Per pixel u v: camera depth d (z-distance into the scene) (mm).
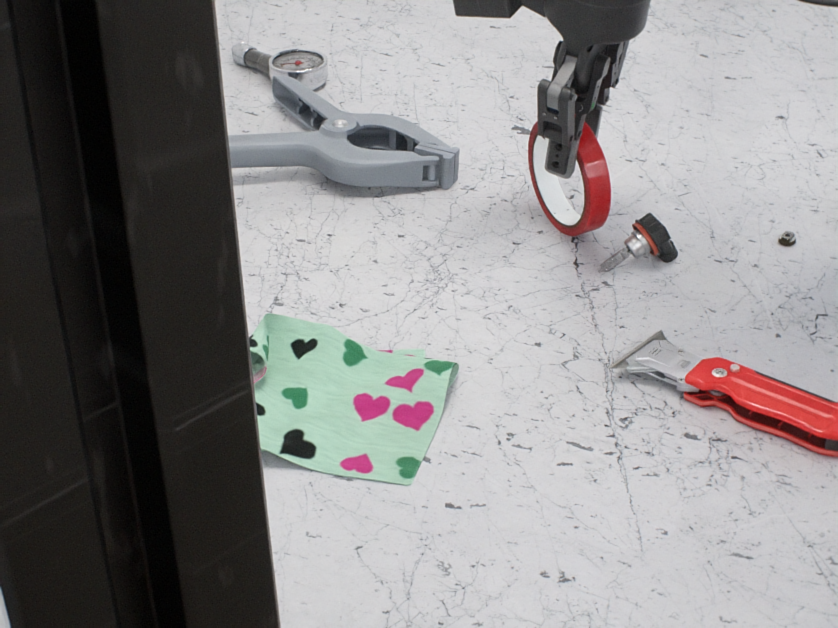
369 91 1558
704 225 1348
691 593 1004
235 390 211
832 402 1118
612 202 1381
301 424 1134
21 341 183
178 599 222
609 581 1015
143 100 182
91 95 183
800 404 1118
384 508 1077
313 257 1326
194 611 222
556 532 1053
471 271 1302
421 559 1037
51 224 192
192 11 182
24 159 174
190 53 184
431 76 1580
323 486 1097
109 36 177
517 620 991
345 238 1347
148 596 228
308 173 1435
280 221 1372
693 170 1421
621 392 1170
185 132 188
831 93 1532
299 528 1064
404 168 1388
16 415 187
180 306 198
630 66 1586
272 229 1362
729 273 1289
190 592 221
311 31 1671
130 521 220
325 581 1023
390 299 1274
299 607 1005
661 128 1483
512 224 1357
